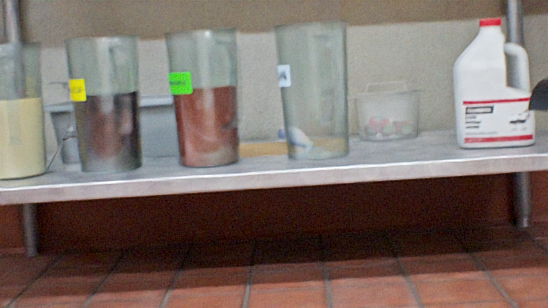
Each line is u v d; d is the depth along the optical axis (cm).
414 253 213.0
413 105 238.3
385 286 186.6
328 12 236.7
